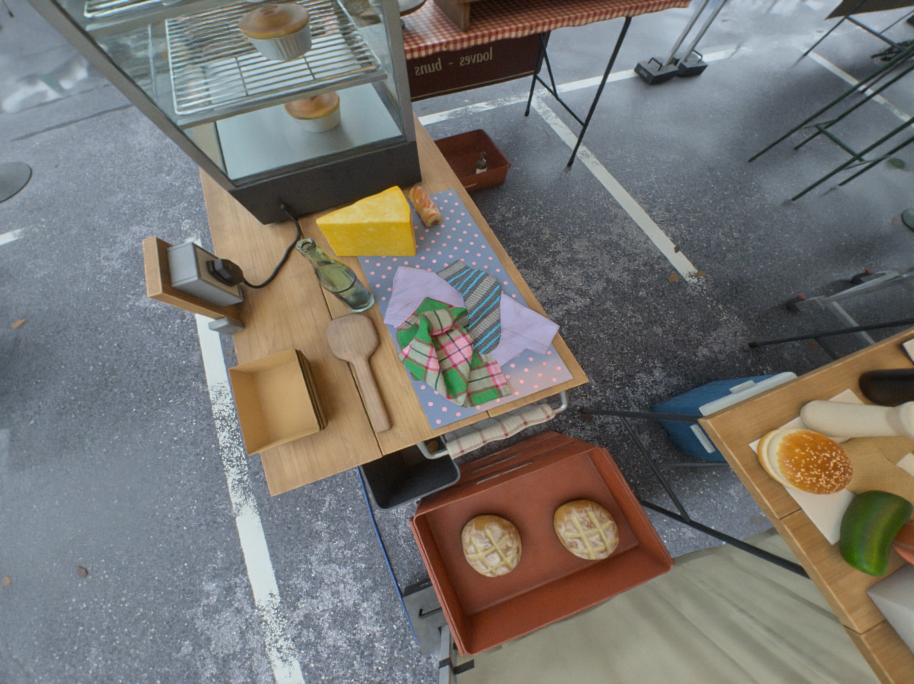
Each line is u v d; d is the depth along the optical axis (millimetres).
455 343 462
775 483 412
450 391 442
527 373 466
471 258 540
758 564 759
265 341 491
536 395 457
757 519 1016
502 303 501
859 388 457
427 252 545
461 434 548
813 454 376
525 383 461
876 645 345
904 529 363
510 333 485
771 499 405
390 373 471
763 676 507
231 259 548
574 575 744
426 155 636
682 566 824
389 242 495
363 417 448
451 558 771
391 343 488
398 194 452
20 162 1665
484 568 690
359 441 436
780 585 677
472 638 650
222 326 462
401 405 453
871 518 364
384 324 500
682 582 771
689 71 1844
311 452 431
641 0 868
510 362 473
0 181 1587
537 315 487
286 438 407
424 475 892
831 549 383
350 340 473
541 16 834
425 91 1464
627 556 747
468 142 1582
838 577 371
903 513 352
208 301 435
